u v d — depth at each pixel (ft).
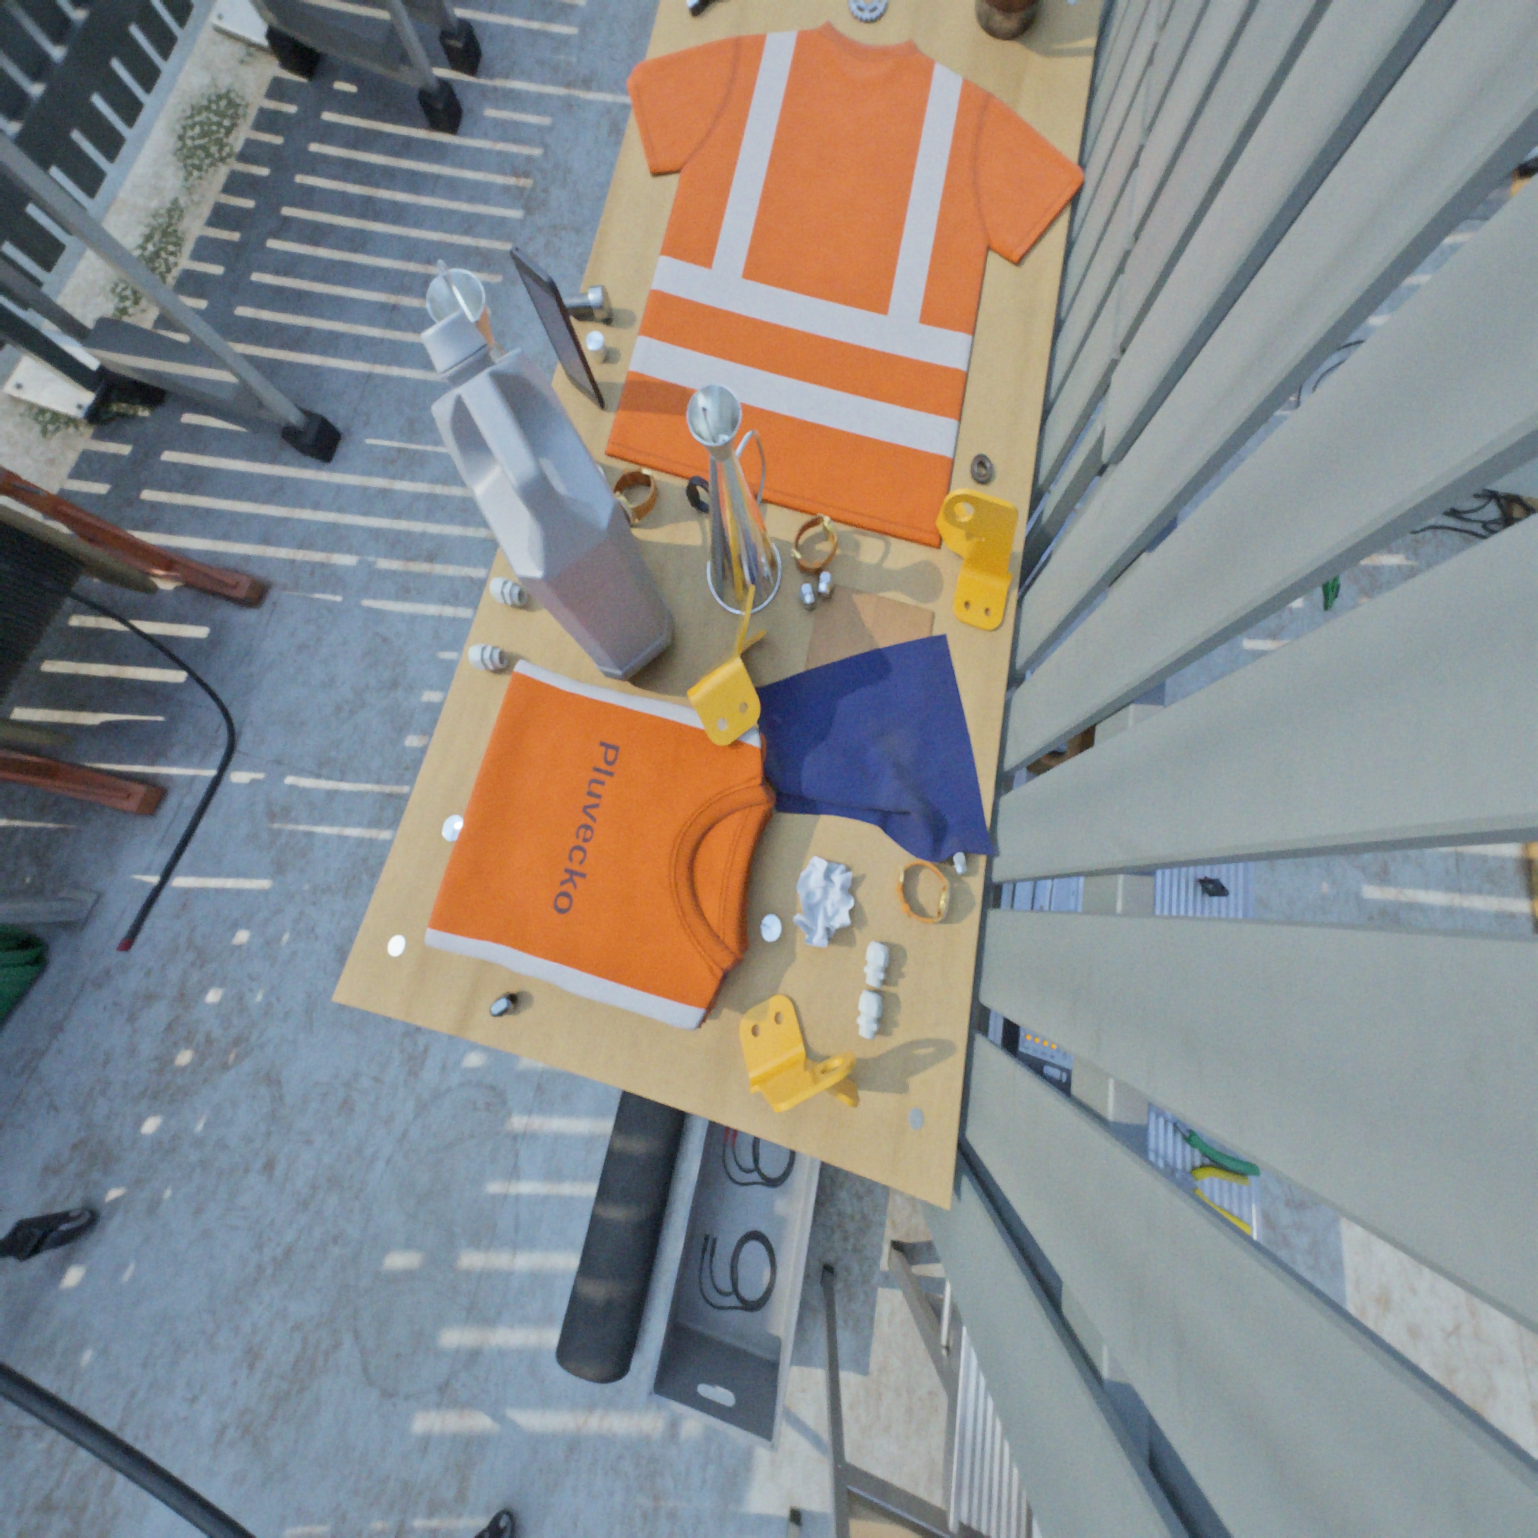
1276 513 0.913
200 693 4.856
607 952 1.651
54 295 5.666
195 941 4.433
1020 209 2.472
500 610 2.109
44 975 4.404
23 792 4.691
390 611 5.013
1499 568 0.610
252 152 6.064
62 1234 3.910
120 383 5.277
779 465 2.222
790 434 2.252
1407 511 0.723
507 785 1.768
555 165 6.093
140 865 4.560
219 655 4.928
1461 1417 0.541
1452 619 0.638
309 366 5.552
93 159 5.447
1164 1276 0.863
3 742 4.776
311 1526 3.704
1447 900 4.404
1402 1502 0.568
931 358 2.321
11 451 5.323
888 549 2.152
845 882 1.822
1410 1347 3.834
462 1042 4.242
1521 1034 0.528
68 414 5.381
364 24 5.729
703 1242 3.910
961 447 2.246
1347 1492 0.609
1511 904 4.398
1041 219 2.457
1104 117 2.466
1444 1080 0.571
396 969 1.836
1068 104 2.602
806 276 2.418
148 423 5.401
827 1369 3.101
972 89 2.611
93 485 5.263
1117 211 1.984
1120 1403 1.036
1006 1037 2.663
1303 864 4.463
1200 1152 2.544
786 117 2.598
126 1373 3.893
